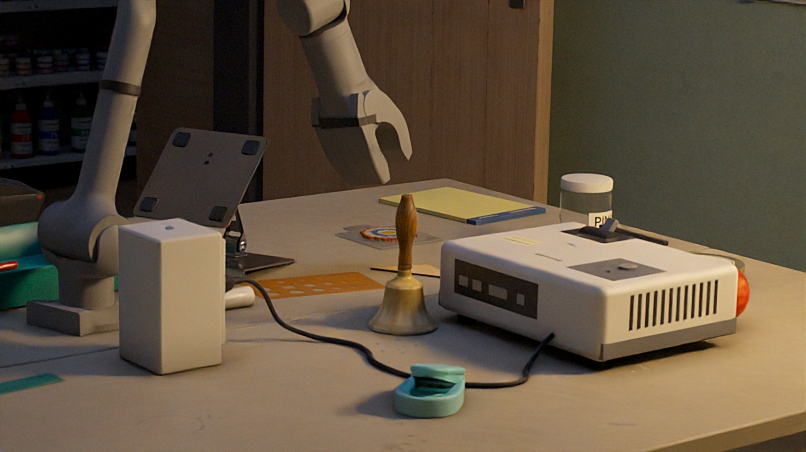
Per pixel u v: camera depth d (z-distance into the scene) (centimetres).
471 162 439.6
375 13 458.9
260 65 499.0
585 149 472.9
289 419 208.4
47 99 692.2
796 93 419.9
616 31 460.3
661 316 230.3
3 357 227.9
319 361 229.3
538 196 426.7
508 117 428.8
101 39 717.1
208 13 529.9
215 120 511.7
